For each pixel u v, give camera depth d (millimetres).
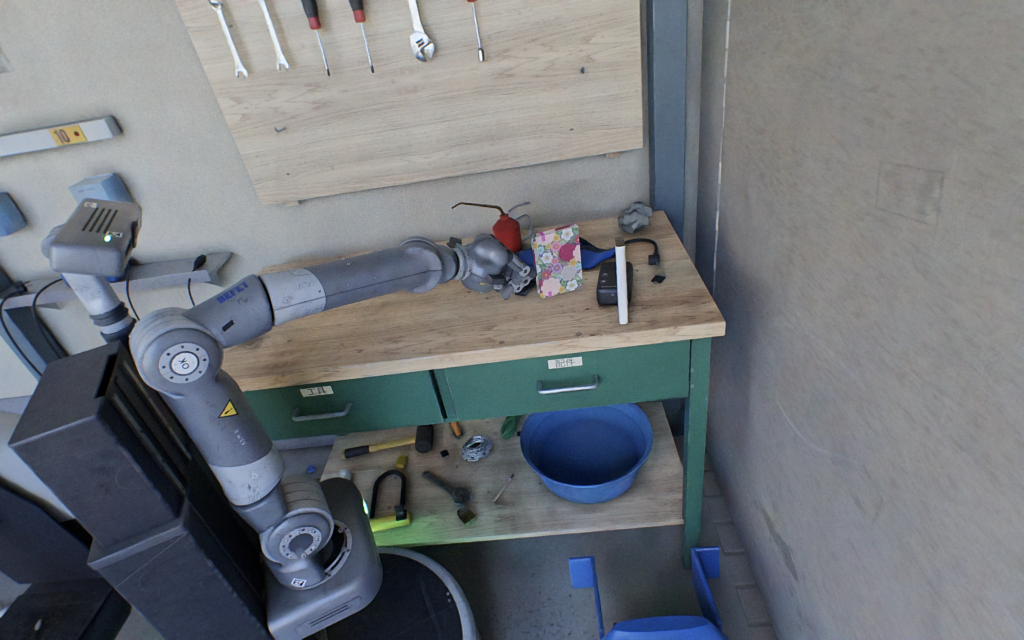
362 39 1365
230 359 1242
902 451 747
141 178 1615
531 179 1599
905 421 731
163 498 769
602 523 1502
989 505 598
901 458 751
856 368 840
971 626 651
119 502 741
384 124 1478
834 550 994
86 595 1457
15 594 1859
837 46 783
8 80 1470
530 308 1220
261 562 1051
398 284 933
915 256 670
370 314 1310
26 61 1443
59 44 1419
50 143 1513
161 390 748
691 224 1670
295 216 1674
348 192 1586
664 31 1299
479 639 1299
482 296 1297
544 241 1171
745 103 1155
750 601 1464
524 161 1528
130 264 1775
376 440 1914
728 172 1316
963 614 663
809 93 880
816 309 948
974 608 642
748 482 1463
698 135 1523
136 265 1777
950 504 662
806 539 1117
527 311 1212
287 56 1389
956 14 559
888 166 700
